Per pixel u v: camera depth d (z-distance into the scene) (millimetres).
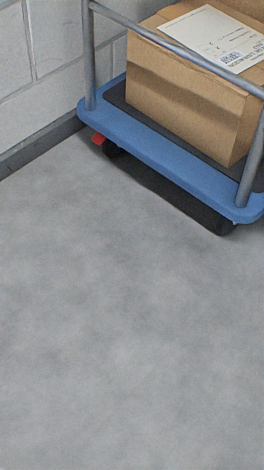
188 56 862
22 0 1004
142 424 890
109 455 859
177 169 1048
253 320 1016
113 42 1277
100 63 1285
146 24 1045
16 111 1165
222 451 863
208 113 996
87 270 1087
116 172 1266
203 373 948
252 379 941
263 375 946
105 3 1175
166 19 1058
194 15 1062
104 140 1198
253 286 1064
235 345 983
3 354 969
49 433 880
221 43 999
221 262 1101
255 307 1034
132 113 1151
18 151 1230
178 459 855
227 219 1077
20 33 1044
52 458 855
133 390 927
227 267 1093
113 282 1069
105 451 863
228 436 879
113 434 880
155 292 1054
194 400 917
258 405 912
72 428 886
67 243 1131
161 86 1054
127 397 919
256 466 849
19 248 1122
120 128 1124
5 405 910
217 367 955
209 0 1106
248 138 1028
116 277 1076
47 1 1048
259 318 1018
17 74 1102
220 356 969
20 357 966
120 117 1147
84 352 972
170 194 1221
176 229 1156
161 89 1059
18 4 1000
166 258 1107
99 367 954
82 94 1303
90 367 954
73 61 1210
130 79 1117
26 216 1178
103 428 886
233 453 862
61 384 934
